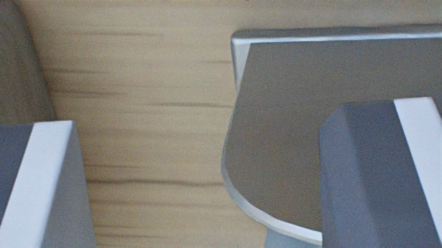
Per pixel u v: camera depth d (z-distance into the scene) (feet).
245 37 0.899
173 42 0.926
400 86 0.818
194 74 0.940
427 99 0.303
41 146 0.293
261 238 1.023
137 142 0.986
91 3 0.918
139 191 1.014
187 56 0.932
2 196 0.270
